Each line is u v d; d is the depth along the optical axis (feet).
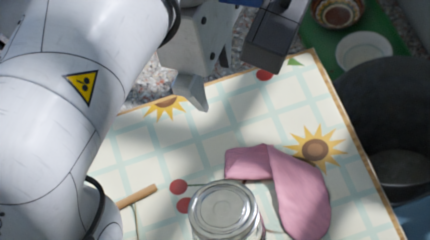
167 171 3.924
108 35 1.855
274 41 2.162
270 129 3.948
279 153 3.808
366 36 7.056
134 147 4.020
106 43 1.849
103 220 1.976
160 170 3.932
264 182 3.812
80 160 1.793
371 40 7.062
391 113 6.357
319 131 3.900
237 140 3.947
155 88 7.298
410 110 6.301
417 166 6.500
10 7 1.974
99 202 1.953
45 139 1.733
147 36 1.927
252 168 3.824
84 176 1.836
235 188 3.319
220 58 2.752
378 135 6.496
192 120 4.044
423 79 6.055
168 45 2.435
